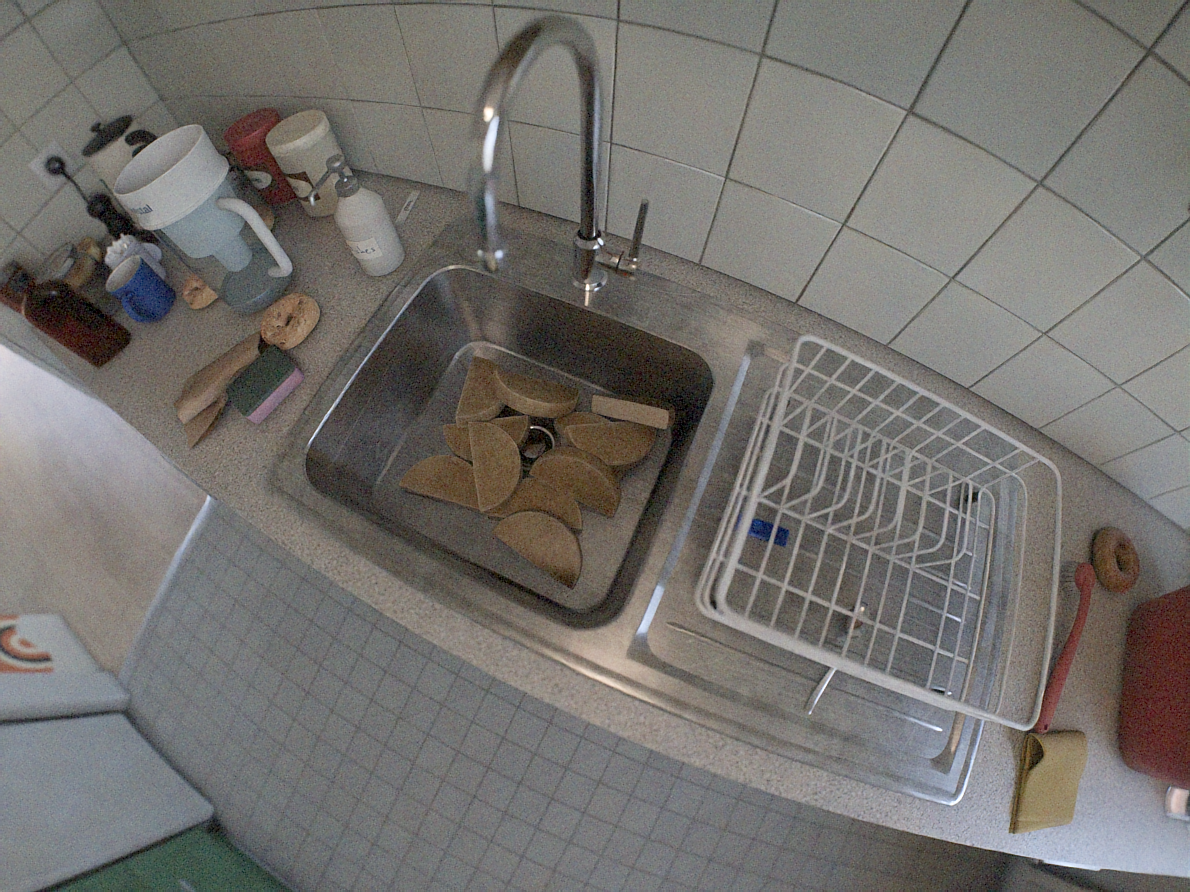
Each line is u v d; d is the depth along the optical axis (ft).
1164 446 1.271
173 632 3.984
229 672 3.878
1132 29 0.451
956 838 1.110
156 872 2.146
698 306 1.897
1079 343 1.240
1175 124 0.531
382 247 1.825
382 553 1.505
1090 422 1.470
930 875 3.102
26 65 1.199
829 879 3.200
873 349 1.849
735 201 1.599
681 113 1.361
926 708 1.314
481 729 3.813
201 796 3.240
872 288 1.629
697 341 1.829
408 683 3.948
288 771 3.554
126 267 1.736
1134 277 0.917
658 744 1.298
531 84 1.467
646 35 1.147
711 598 1.476
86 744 2.707
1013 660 1.343
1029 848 1.050
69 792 2.119
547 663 1.393
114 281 1.700
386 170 2.219
